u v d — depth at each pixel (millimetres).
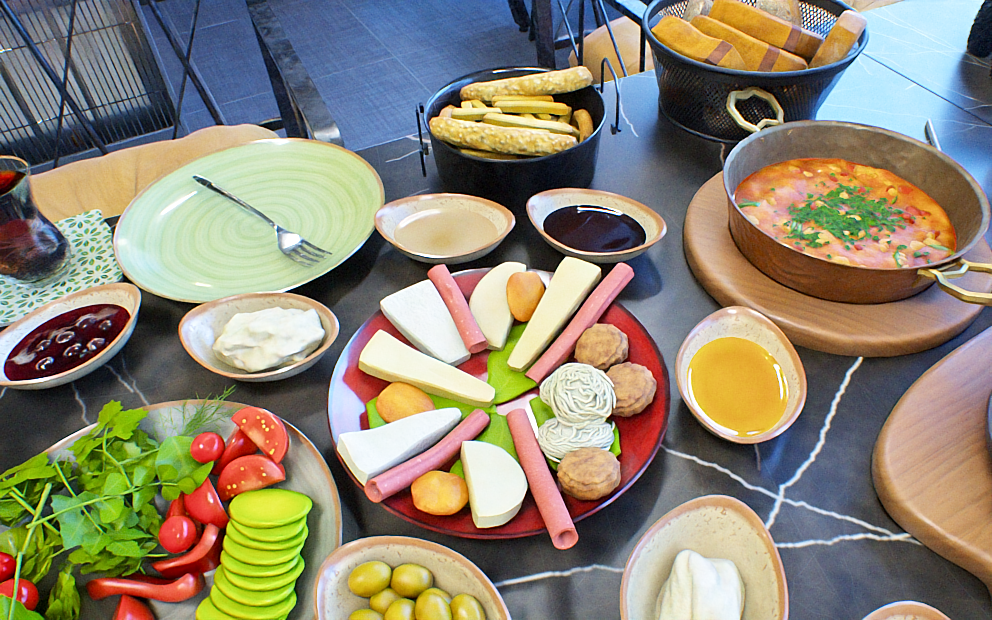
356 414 492
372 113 2237
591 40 1515
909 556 427
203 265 620
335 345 560
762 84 658
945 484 436
